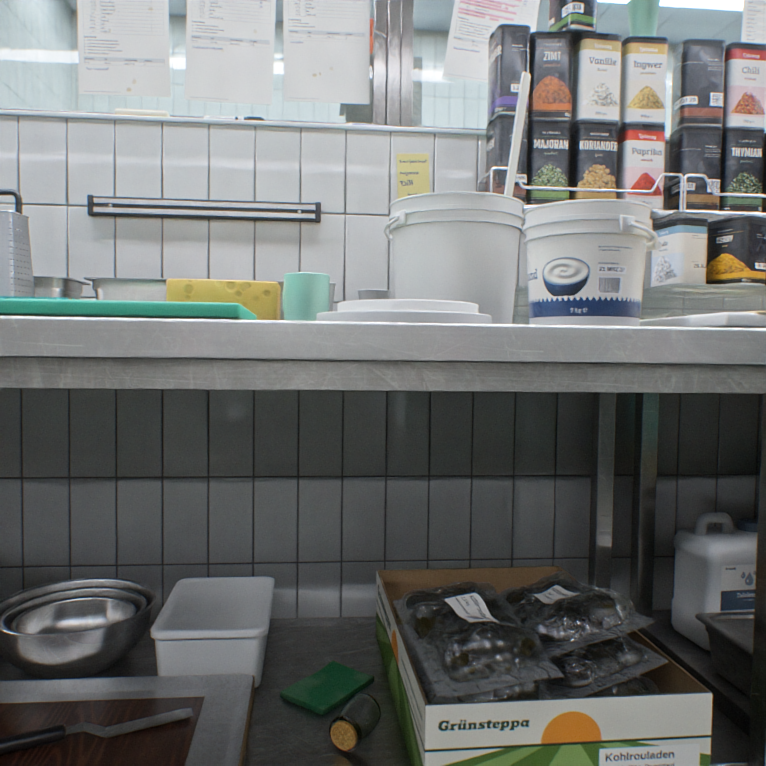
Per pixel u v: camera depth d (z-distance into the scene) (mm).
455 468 1660
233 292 1253
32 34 3901
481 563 1677
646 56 1559
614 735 960
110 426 1581
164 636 1222
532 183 1551
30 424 1564
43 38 4060
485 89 4806
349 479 1637
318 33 1685
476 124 4812
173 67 4608
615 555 1707
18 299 859
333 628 1536
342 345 892
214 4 1659
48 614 1411
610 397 1594
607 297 1055
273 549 1628
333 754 1059
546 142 1547
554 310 1083
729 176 1593
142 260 1570
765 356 946
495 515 1674
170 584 1610
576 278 1059
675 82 1613
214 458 1606
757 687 1026
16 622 1320
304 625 1552
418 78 1810
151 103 4604
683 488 1716
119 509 1591
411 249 1237
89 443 1578
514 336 912
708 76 1572
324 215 1603
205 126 1569
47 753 1009
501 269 1228
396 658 1194
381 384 935
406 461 1648
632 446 1698
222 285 1250
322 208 1602
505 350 912
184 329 872
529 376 953
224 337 877
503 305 1243
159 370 907
